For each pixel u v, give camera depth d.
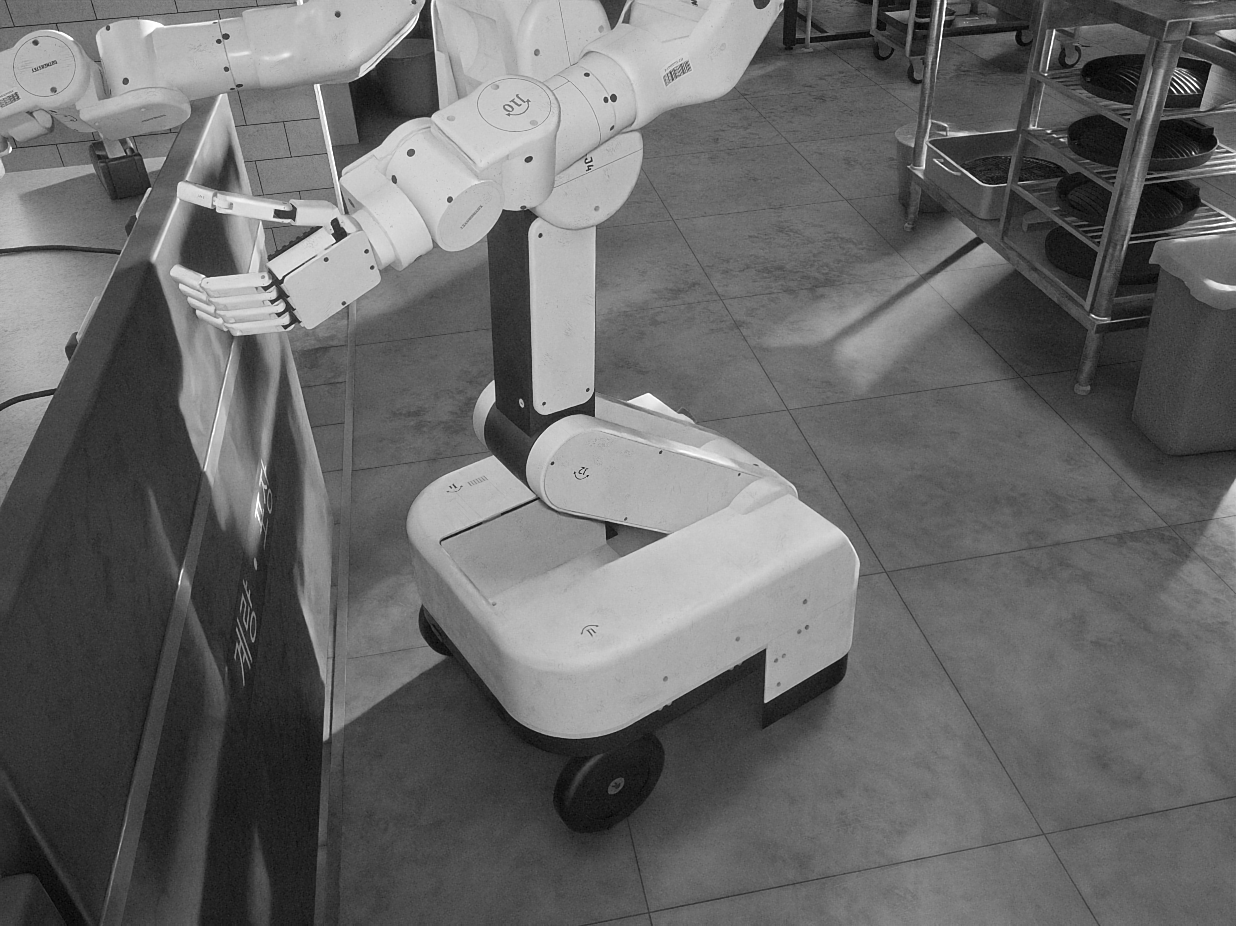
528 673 1.403
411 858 1.577
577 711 1.422
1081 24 2.608
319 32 1.158
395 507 2.283
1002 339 2.758
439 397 2.646
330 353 2.856
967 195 2.936
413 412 2.594
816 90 4.580
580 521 1.751
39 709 0.674
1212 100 2.075
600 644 1.395
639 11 1.046
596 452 1.413
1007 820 1.586
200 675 1.035
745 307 2.967
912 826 1.584
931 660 1.854
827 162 3.865
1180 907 1.461
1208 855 1.524
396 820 1.633
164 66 1.144
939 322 2.847
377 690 1.854
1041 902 1.476
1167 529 2.112
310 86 2.871
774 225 3.422
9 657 0.643
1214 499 2.183
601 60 0.988
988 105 4.313
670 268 3.194
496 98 0.929
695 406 2.559
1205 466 2.275
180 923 0.877
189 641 1.015
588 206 1.202
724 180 3.764
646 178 3.814
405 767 1.715
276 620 1.421
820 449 2.390
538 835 1.600
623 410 1.625
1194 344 2.149
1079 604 1.951
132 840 0.790
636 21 1.036
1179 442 2.284
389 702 1.830
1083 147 2.465
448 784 1.684
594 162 1.179
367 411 2.607
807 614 1.599
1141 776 1.639
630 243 3.356
